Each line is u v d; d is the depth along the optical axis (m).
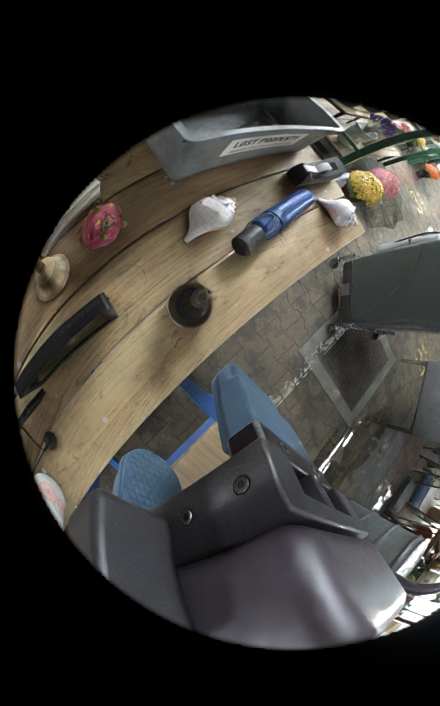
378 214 1.846
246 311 0.439
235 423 0.069
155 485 0.102
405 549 1.310
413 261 1.064
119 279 0.298
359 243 1.726
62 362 0.249
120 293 0.304
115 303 0.302
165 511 0.050
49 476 0.228
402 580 0.271
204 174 0.335
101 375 0.303
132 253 0.302
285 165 0.428
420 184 2.415
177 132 0.167
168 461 0.392
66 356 0.248
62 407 0.259
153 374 0.356
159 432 1.079
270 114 0.351
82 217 0.219
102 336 0.297
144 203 0.288
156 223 0.313
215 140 0.220
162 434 1.089
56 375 0.249
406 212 2.147
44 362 0.164
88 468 0.289
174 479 0.119
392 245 1.732
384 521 1.711
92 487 0.512
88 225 0.190
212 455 0.404
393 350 2.131
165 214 0.317
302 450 0.092
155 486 0.101
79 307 0.263
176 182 0.309
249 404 0.073
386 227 1.926
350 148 1.182
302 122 0.350
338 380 1.751
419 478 3.080
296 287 1.443
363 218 1.731
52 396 0.245
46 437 0.227
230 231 0.394
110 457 0.317
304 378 1.566
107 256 0.276
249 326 1.303
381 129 0.891
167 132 0.181
